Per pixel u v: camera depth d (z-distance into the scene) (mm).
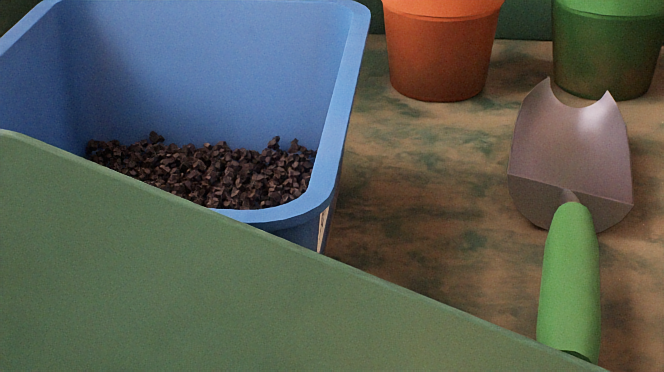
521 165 590
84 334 368
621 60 688
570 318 409
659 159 632
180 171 587
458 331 347
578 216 482
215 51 590
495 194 595
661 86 730
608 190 580
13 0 628
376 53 789
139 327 364
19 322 369
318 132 602
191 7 581
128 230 345
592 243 464
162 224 342
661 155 637
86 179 337
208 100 602
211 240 342
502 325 485
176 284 353
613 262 532
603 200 541
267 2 575
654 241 549
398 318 348
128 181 336
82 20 588
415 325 348
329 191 382
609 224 547
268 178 586
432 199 590
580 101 708
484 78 717
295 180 557
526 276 521
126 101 608
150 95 605
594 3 668
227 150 597
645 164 626
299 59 586
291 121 602
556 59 720
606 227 548
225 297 353
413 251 542
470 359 352
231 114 604
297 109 599
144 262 350
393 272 525
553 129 645
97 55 598
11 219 348
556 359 347
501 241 550
